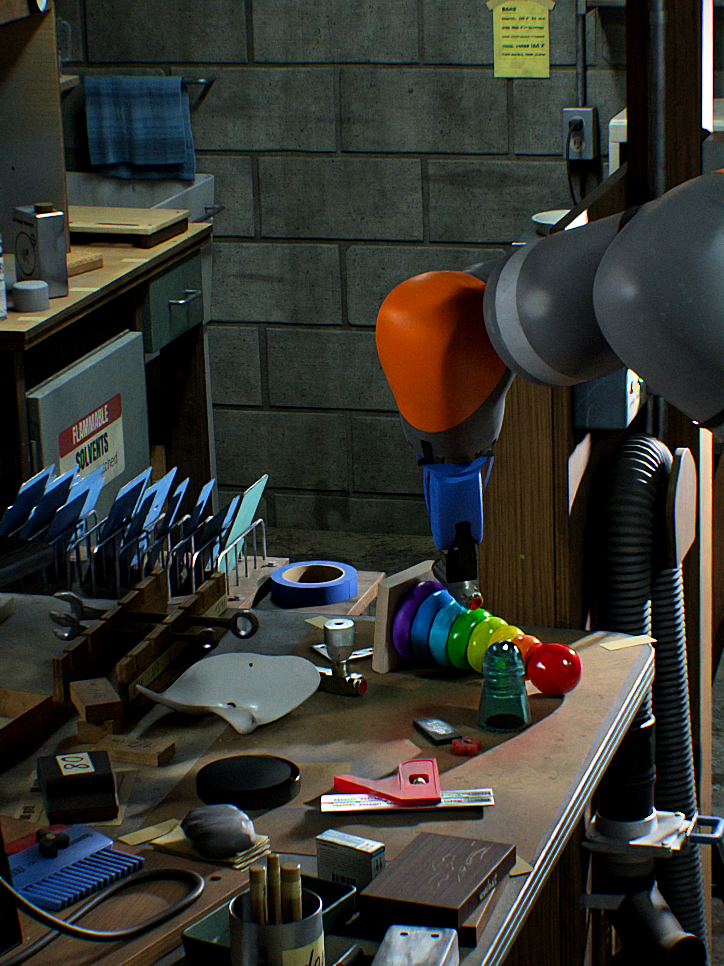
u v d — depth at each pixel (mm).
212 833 2439
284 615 3126
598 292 2255
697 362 2215
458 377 2568
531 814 2551
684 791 3360
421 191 6222
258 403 6480
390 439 6411
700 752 3456
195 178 6334
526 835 2505
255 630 2967
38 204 5046
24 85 5390
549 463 3041
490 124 6131
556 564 3072
